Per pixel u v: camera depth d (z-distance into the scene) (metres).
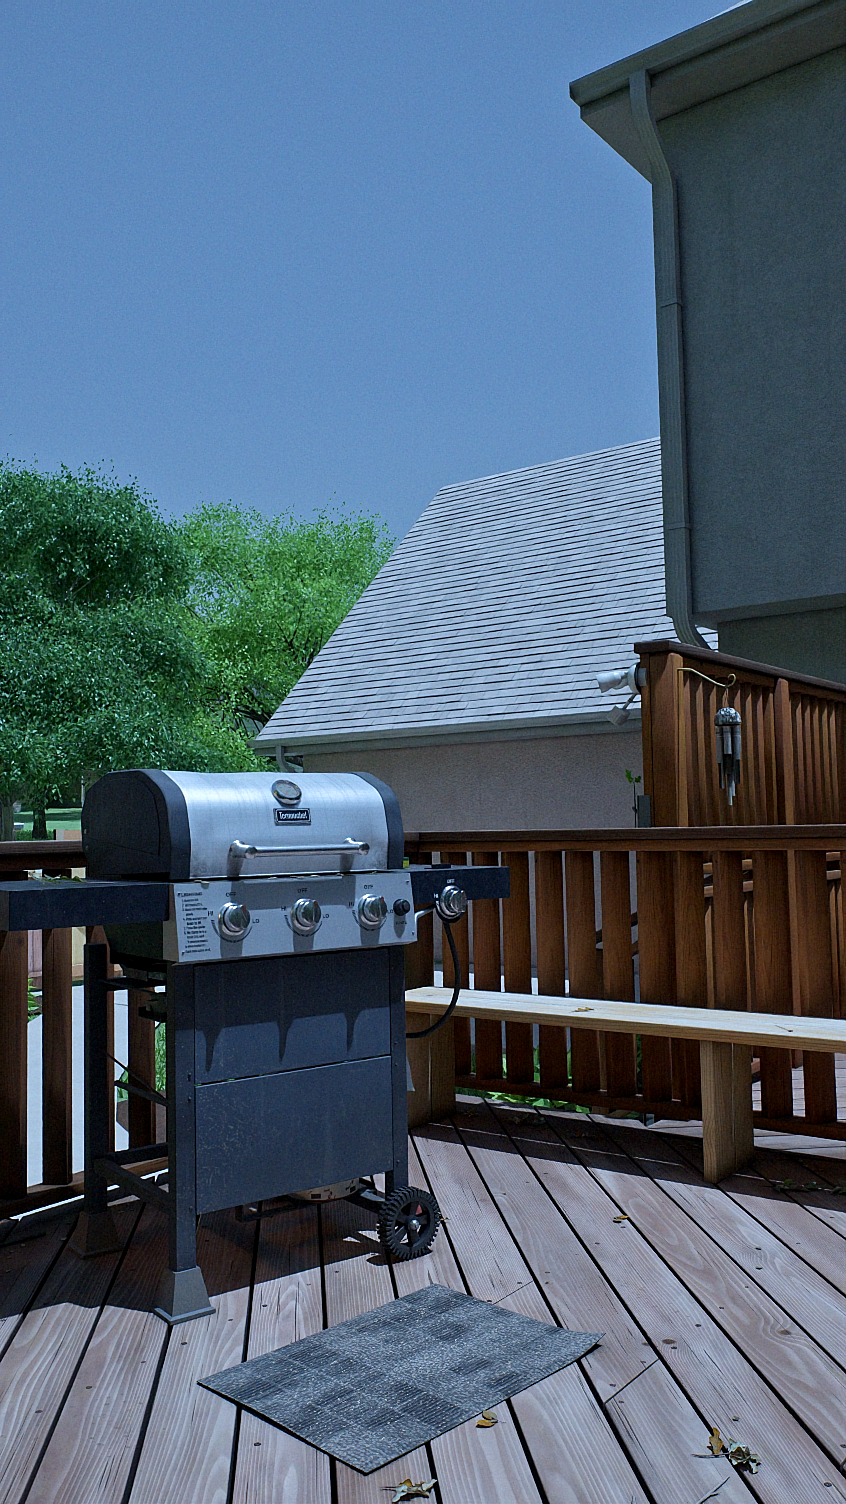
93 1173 2.941
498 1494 1.836
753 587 6.804
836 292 6.578
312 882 2.773
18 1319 2.537
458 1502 1.816
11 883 2.719
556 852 4.217
